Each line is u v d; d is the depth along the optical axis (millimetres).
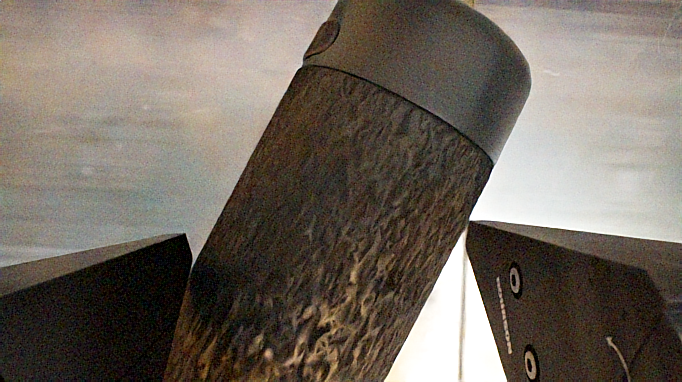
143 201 206
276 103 210
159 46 209
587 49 215
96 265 96
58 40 208
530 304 109
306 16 212
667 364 65
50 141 206
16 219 204
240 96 209
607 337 78
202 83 209
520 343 116
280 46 211
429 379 206
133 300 113
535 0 215
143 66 208
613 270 76
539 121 213
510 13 215
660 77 216
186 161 207
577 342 88
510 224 138
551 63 214
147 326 120
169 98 208
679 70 216
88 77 207
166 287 135
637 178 213
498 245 129
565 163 213
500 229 127
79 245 204
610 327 77
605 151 213
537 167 212
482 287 145
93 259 102
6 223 203
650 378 68
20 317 72
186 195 206
